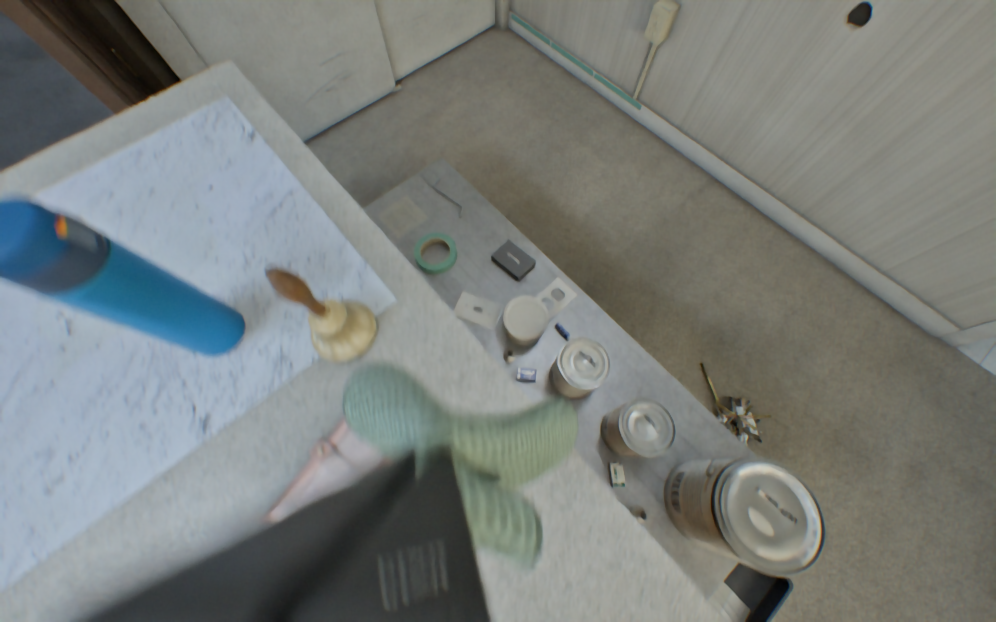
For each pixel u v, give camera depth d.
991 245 1.117
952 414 1.281
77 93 1.945
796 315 1.422
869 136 1.178
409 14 1.709
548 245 1.556
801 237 1.527
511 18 1.995
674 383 0.841
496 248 0.977
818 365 1.352
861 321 1.409
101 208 0.535
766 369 1.350
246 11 1.293
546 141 1.761
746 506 0.584
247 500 0.394
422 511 0.079
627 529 0.377
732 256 1.520
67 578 0.372
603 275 1.501
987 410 1.284
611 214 1.605
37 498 0.398
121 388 0.439
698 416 0.814
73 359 0.454
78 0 1.431
